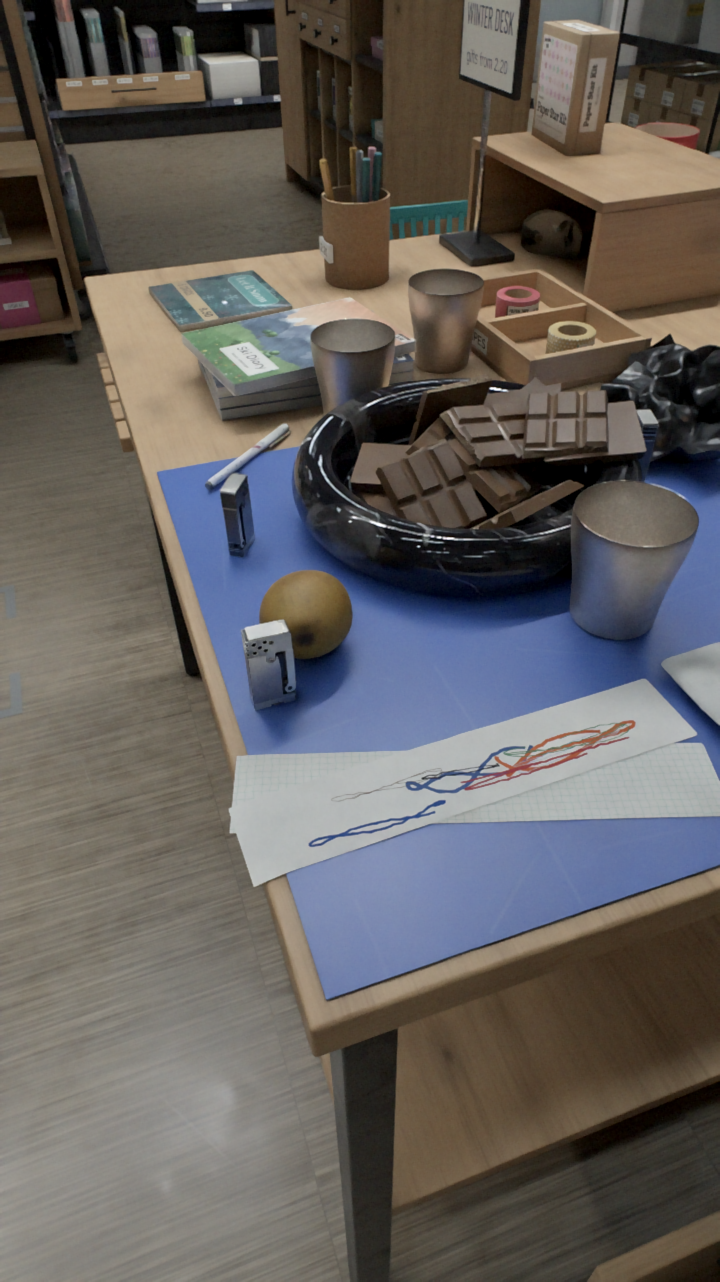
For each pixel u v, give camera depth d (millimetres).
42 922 1274
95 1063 1121
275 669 541
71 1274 955
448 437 735
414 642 608
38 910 1289
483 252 1216
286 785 511
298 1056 1123
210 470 792
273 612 559
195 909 1285
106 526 2064
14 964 1225
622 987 939
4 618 1807
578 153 1140
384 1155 617
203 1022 1158
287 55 3930
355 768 520
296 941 438
